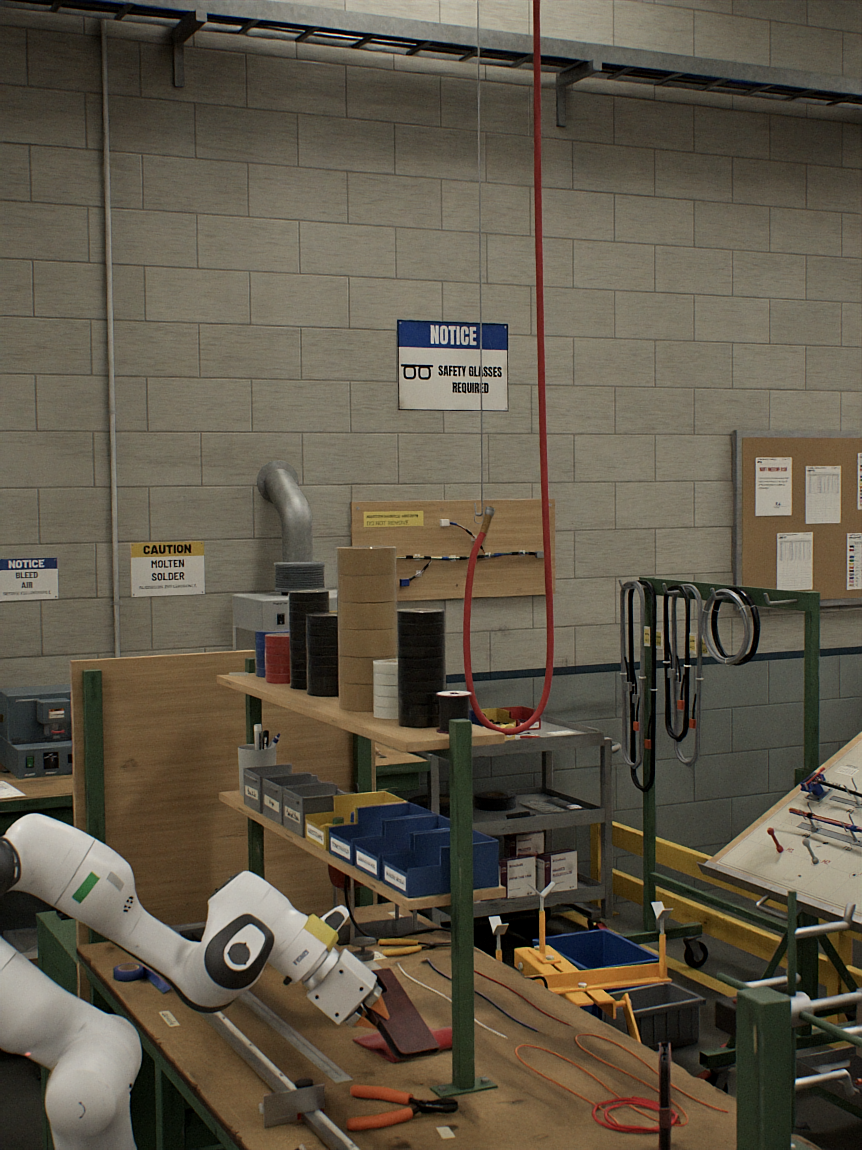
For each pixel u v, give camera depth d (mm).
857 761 4512
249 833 3358
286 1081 2476
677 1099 2419
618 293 6601
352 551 2729
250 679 3215
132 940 2286
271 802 3019
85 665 3314
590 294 6542
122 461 5718
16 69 5488
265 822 3035
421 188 6184
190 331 5805
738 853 4387
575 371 6529
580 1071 2537
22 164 5513
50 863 2173
